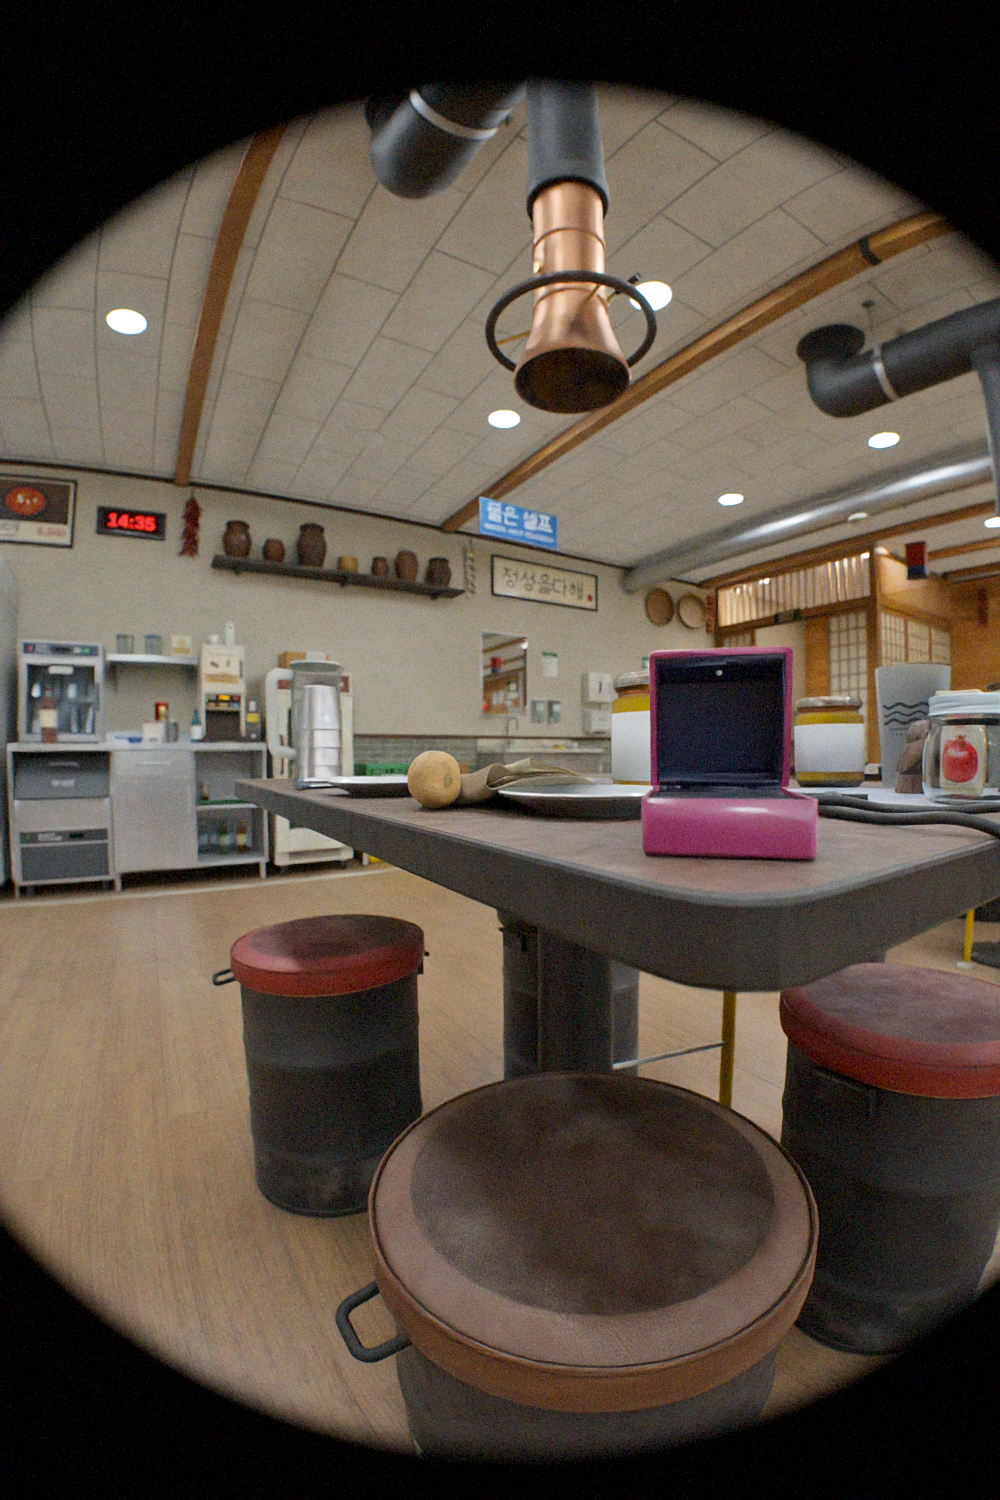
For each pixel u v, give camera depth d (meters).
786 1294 0.318
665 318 2.472
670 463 3.879
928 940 2.322
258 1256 0.822
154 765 3.350
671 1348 0.286
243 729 3.721
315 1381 0.609
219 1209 0.918
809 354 2.553
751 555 5.723
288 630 4.337
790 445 3.571
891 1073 0.604
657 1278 0.329
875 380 2.317
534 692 5.523
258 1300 0.736
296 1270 0.801
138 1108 1.198
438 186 1.422
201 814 4.007
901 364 2.206
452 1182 0.422
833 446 3.547
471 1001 1.850
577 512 4.723
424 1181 0.424
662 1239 0.360
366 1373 0.632
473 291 2.311
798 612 5.929
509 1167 0.437
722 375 2.883
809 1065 0.708
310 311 2.379
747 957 0.185
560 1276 0.333
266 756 3.983
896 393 2.322
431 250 2.076
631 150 1.610
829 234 1.898
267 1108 0.935
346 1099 0.928
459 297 2.345
